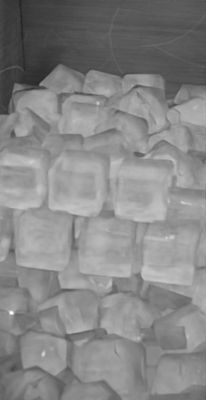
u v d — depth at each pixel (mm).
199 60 495
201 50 492
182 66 500
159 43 496
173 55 498
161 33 493
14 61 506
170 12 485
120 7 491
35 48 516
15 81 512
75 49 510
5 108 500
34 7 504
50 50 515
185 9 483
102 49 506
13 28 499
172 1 482
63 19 503
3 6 479
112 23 497
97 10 495
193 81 503
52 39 511
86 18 499
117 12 493
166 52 498
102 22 498
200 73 499
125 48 503
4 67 491
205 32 486
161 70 504
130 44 501
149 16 490
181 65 499
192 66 498
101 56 509
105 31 500
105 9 494
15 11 499
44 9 503
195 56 495
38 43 514
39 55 518
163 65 502
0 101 491
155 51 499
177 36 491
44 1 500
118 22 496
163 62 501
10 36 495
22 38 516
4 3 480
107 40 503
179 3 482
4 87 495
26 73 526
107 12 494
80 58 512
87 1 494
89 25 501
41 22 507
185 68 500
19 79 519
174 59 499
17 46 509
